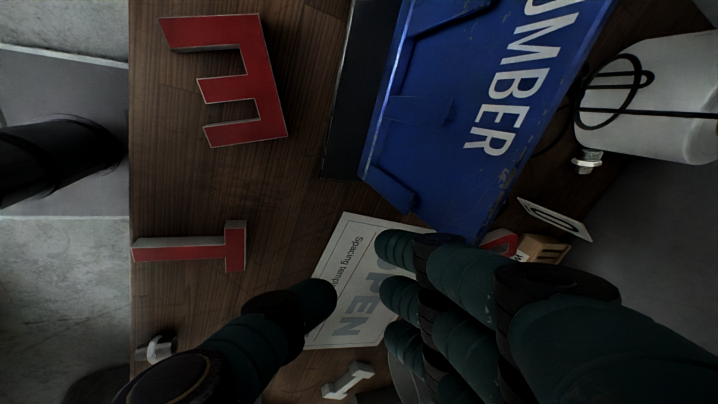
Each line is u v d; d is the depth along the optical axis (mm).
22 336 1192
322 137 246
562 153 358
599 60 297
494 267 83
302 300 140
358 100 231
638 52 282
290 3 189
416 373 136
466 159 142
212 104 206
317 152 252
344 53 209
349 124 240
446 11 152
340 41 211
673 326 354
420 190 180
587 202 438
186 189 233
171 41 166
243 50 179
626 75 261
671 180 380
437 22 160
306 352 413
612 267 421
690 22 309
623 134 293
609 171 412
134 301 274
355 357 466
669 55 256
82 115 651
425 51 187
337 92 222
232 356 96
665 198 382
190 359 88
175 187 229
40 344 1240
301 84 218
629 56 234
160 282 272
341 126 238
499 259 88
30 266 1051
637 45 292
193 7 175
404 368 491
